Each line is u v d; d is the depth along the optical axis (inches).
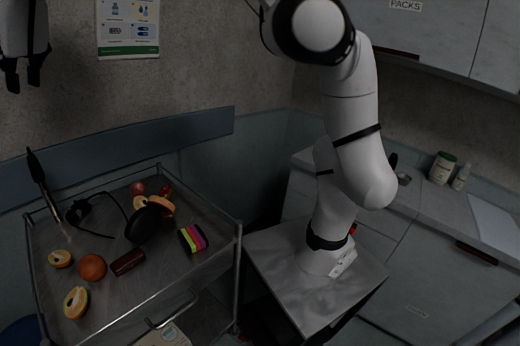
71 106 19.30
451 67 23.24
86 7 15.67
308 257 23.27
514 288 19.75
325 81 13.60
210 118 37.01
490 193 32.41
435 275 28.59
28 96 14.95
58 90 17.39
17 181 16.02
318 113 53.09
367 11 27.49
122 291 14.06
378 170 14.82
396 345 37.93
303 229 30.11
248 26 35.01
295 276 23.00
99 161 24.08
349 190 16.60
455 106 32.82
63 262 13.49
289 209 44.92
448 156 33.68
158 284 15.40
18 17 7.14
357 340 39.81
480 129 30.84
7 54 7.68
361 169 15.21
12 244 17.13
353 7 28.50
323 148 19.93
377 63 39.79
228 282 51.68
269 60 43.63
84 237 17.64
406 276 32.26
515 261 18.86
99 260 14.25
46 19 9.23
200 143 38.65
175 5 23.51
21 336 14.48
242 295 34.42
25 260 18.87
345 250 23.11
